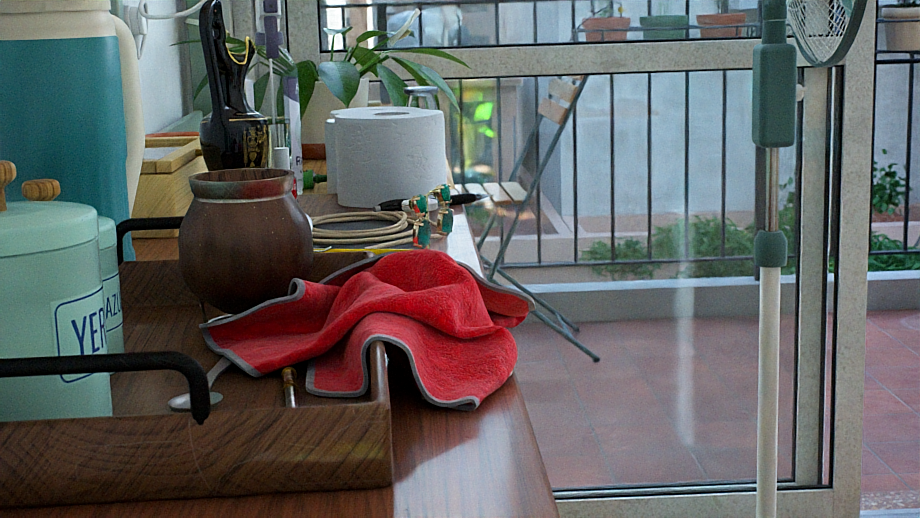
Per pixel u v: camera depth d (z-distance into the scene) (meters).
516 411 0.720
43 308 0.633
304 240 0.869
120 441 0.598
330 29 2.210
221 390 0.751
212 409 0.705
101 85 0.988
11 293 0.624
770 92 2.060
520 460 0.644
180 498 0.606
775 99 2.062
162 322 0.915
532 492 0.603
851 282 2.472
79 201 0.990
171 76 2.165
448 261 0.825
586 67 2.381
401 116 1.420
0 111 0.980
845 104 2.408
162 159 1.276
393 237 1.213
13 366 0.584
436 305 0.776
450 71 2.374
